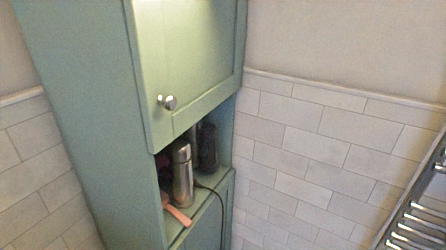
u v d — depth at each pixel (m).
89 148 0.612
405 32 0.551
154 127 0.456
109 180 0.639
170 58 0.454
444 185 0.633
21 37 0.547
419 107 0.581
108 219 0.776
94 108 0.513
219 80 0.658
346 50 0.626
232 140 0.918
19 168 0.596
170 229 0.727
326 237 0.916
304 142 0.781
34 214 0.660
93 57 0.436
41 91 0.590
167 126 0.492
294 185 0.880
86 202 0.805
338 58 0.643
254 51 0.751
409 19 0.538
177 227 0.733
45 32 0.477
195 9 0.482
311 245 0.974
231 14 0.618
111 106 0.478
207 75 0.593
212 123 0.913
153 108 0.439
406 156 0.648
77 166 0.706
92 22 0.396
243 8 0.654
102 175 0.647
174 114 0.504
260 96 0.786
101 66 0.436
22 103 0.564
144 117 0.442
